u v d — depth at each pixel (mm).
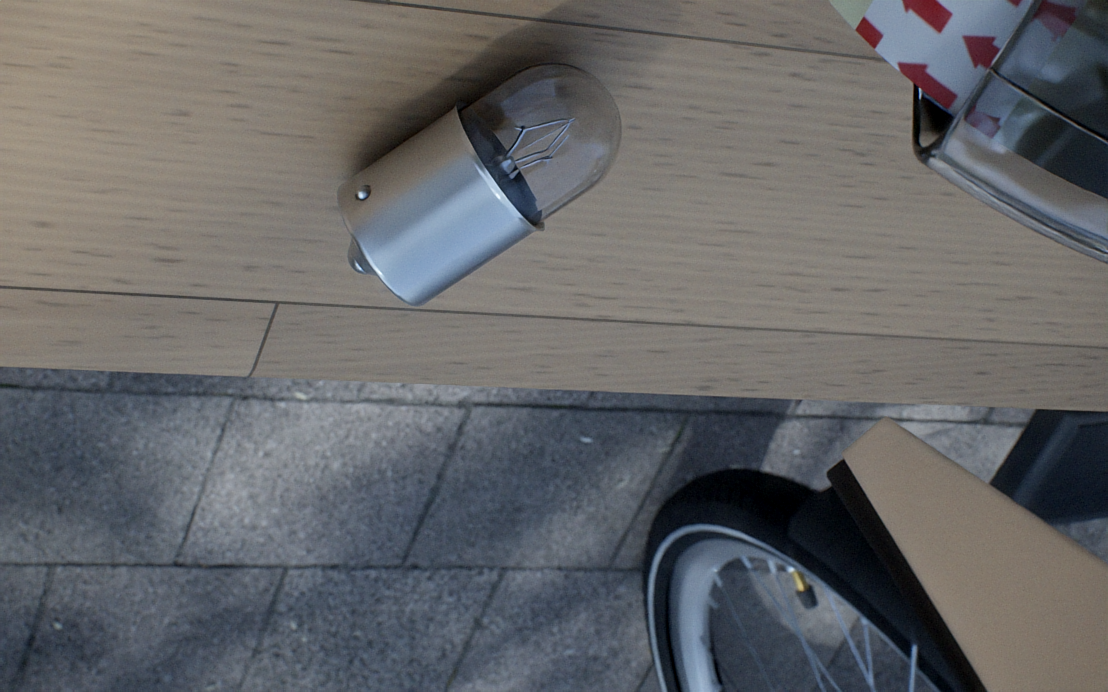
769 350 301
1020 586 162
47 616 1612
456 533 1676
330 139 256
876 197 287
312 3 242
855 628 1908
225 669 1709
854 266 295
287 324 273
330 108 253
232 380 1504
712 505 1527
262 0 240
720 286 290
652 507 1720
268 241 263
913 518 174
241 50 244
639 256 282
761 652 1892
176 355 272
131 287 262
